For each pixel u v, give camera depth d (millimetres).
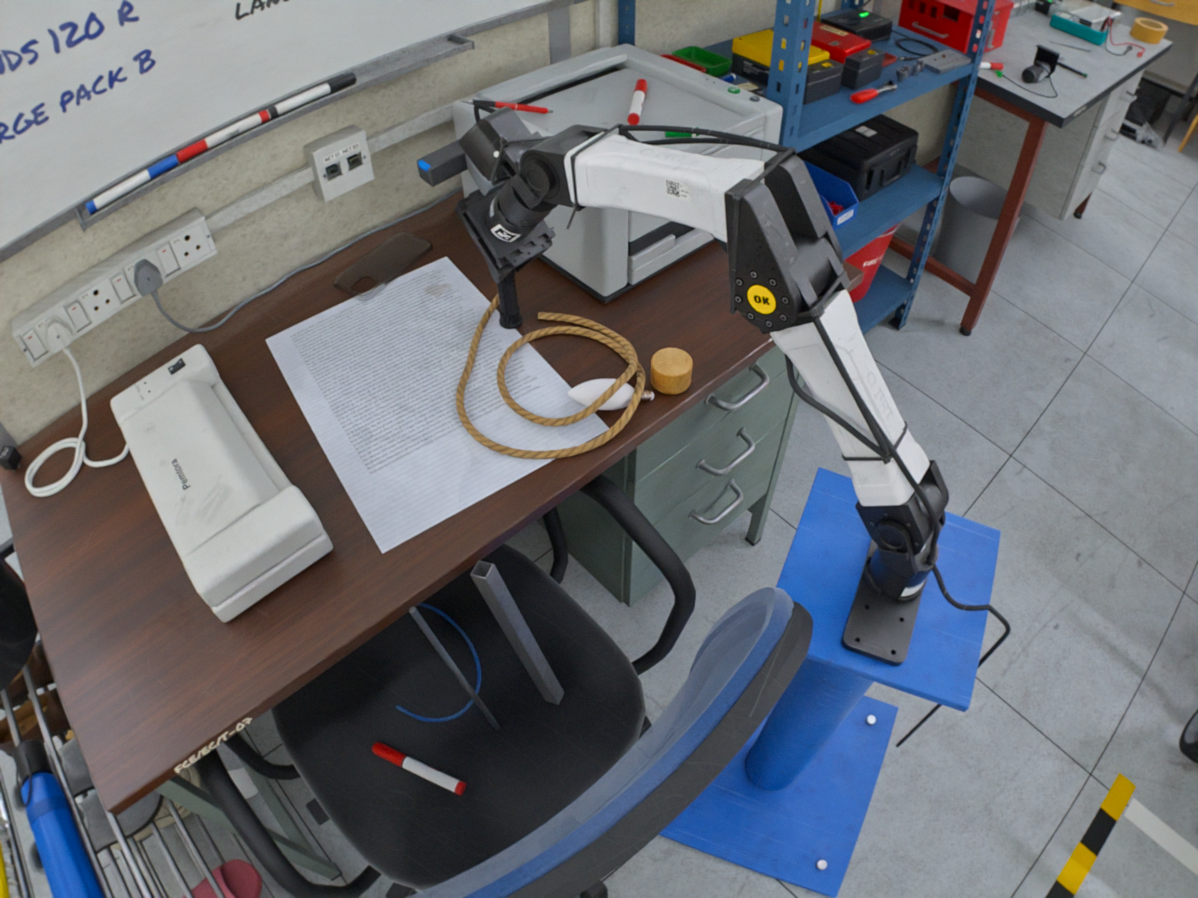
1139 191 2743
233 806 705
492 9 1062
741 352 983
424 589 774
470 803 914
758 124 1028
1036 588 1559
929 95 2275
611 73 1162
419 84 1082
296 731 976
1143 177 2834
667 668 1489
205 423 826
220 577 697
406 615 1092
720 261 1107
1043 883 1141
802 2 951
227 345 1021
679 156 634
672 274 1088
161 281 910
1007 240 1826
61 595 756
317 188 1052
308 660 718
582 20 1207
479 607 1100
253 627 741
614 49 1173
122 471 876
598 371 965
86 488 859
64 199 777
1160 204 2683
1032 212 2557
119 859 1188
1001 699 1398
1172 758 1264
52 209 771
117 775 624
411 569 787
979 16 1404
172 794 727
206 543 720
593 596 1597
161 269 921
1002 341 2083
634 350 959
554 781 937
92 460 889
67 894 631
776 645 510
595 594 1600
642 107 1075
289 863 703
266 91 902
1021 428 1866
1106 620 1490
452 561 793
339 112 1018
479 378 962
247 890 1061
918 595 761
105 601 754
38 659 1038
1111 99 1873
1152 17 3202
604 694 1015
